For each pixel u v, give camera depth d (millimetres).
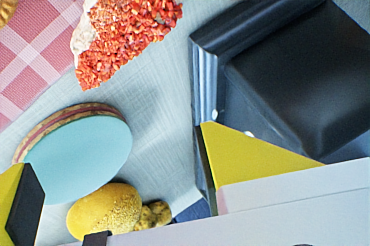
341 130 267
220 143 116
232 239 70
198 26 284
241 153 109
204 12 277
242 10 280
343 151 275
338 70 280
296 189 85
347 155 288
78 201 379
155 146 382
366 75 276
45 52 238
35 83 252
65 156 306
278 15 286
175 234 74
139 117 334
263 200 85
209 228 73
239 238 70
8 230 117
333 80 278
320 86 279
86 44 230
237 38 284
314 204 71
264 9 282
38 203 140
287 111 277
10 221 118
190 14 272
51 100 272
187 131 389
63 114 281
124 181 406
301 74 283
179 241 73
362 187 81
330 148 265
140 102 320
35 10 215
